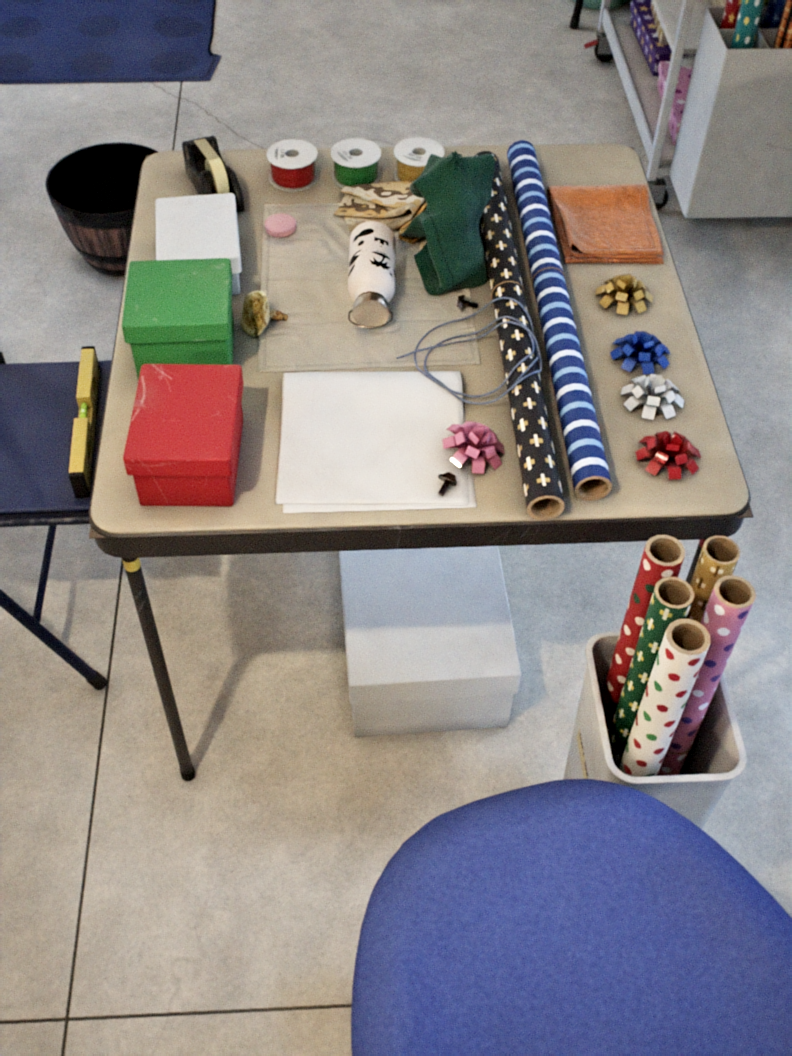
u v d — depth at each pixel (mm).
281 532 1458
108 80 3459
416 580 2061
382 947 1276
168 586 2273
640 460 1534
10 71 3483
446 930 1294
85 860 1916
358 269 1676
